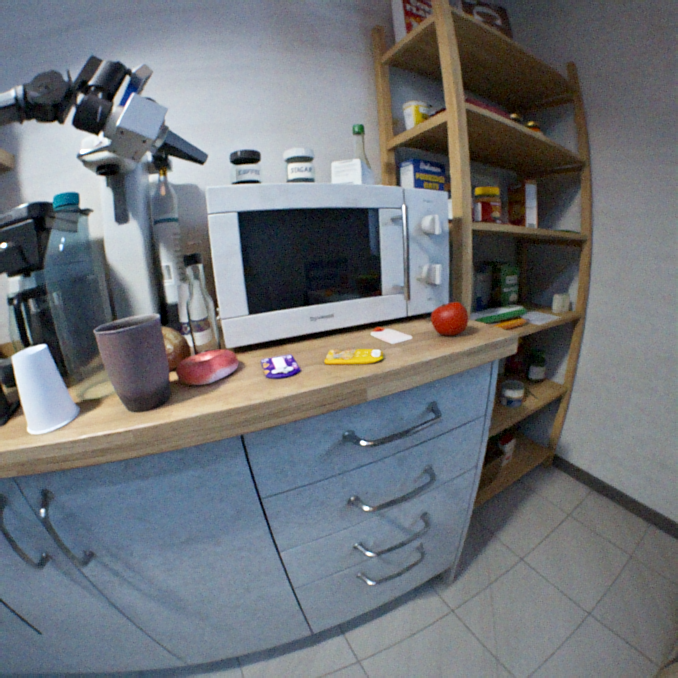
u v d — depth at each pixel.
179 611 0.381
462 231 0.645
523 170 1.086
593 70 0.692
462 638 0.609
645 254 0.784
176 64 0.545
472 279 1.020
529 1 0.736
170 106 0.583
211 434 0.306
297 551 0.459
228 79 0.624
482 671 0.491
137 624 0.345
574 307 1.106
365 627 0.684
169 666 0.402
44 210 0.333
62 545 0.233
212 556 0.386
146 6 0.423
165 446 0.284
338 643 0.633
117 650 0.331
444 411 0.521
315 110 0.755
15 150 0.401
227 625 0.439
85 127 0.275
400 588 0.660
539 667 0.451
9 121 0.187
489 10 0.635
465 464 0.603
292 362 0.413
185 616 0.390
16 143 0.396
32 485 0.239
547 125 0.981
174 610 0.376
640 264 0.810
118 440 0.259
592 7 0.532
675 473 0.717
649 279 0.789
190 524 0.358
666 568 0.565
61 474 0.260
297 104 0.728
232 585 0.418
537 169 1.041
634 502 0.866
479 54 0.669
